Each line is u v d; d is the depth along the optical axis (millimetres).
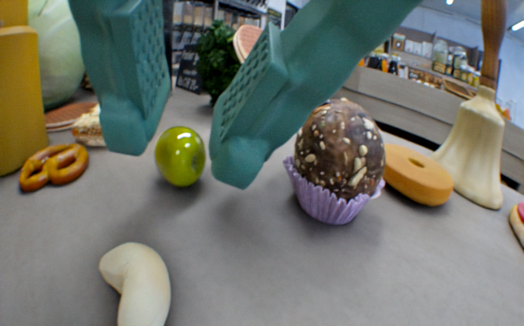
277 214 84
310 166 75
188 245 65
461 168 109
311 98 56
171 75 263
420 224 80
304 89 54
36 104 88
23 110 76
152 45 54
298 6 4532
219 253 64
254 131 63
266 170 115
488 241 65
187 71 316
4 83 60
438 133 1001
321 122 73
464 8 2391
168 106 220
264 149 70
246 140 65
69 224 59
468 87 1166
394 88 1130
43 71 154
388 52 3869
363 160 66
